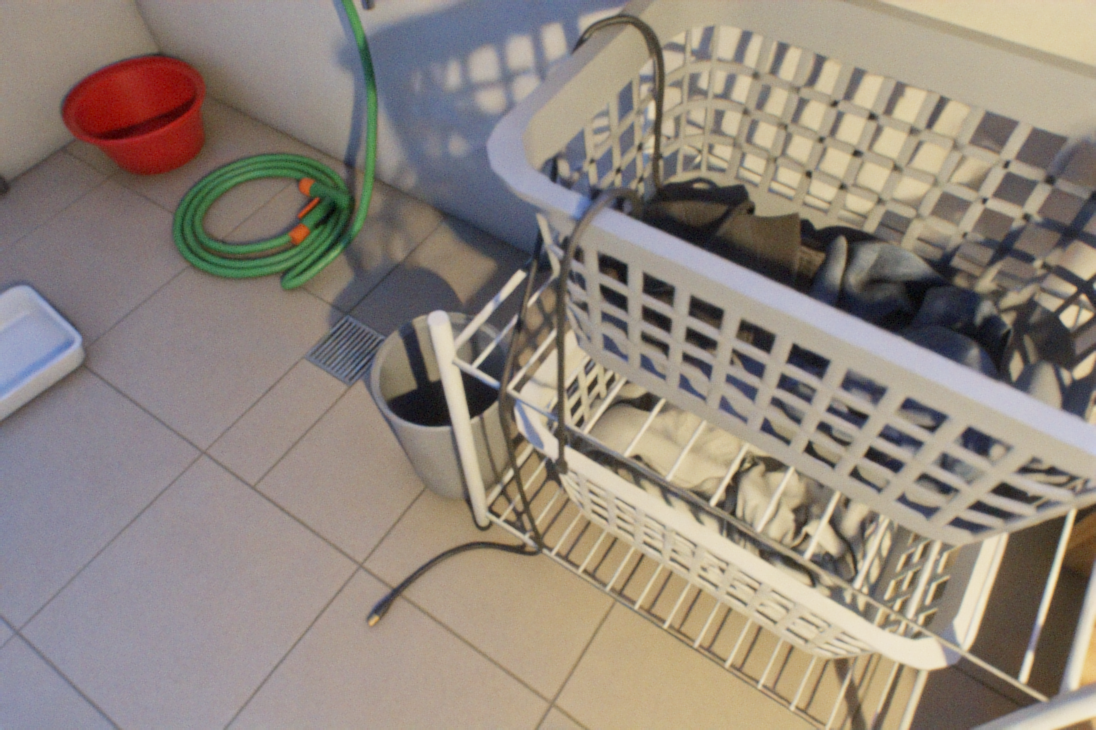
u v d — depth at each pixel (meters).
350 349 1.174
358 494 1.032
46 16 1.333
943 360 0.406
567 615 0.934
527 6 0.913
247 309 1.222
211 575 0.970
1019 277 0.731
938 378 0.399
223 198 1.372
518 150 0.509
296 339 1.185
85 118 1.387
